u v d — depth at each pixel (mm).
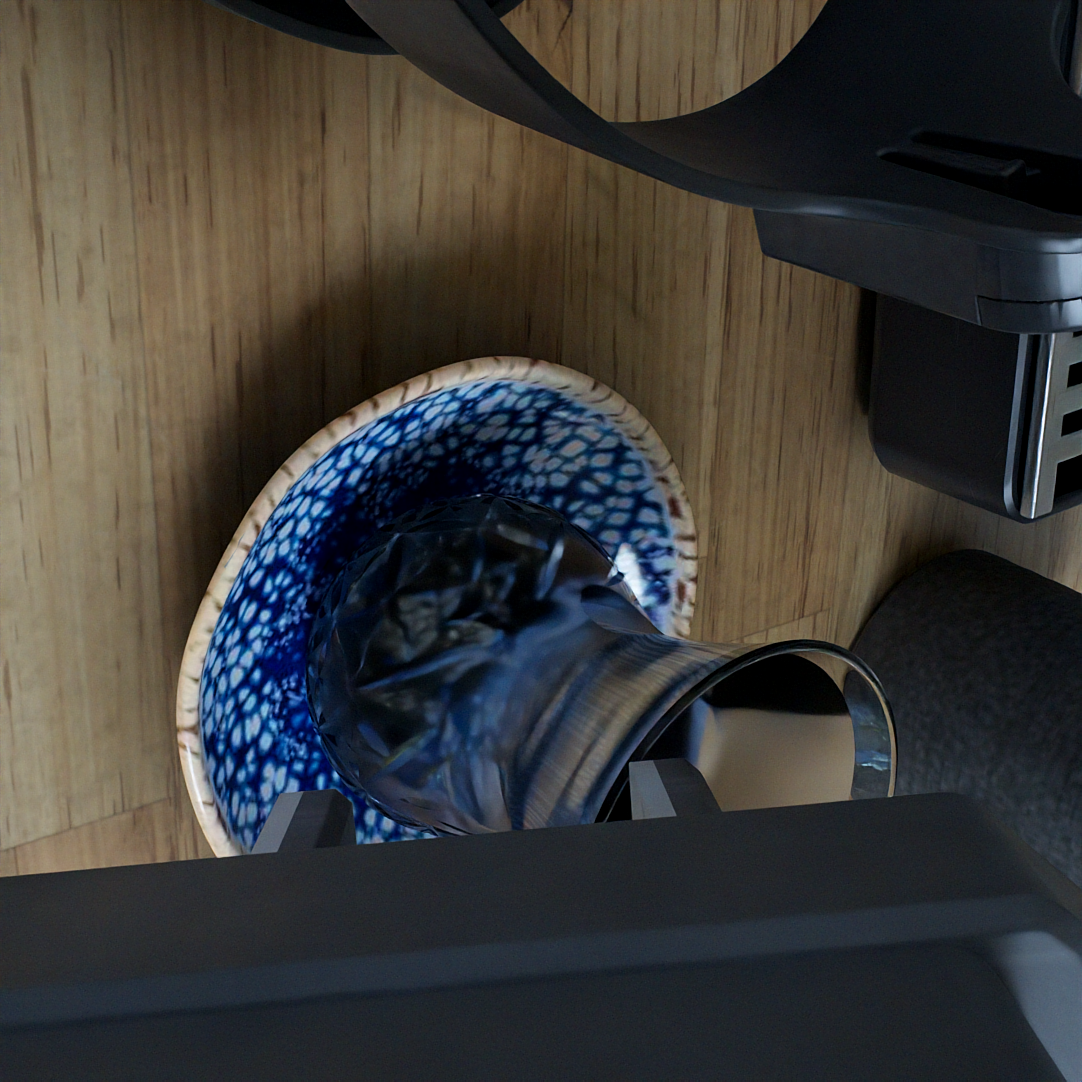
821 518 375
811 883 131
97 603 269
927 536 402
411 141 277
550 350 310
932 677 380
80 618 268
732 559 361
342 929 129
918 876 131
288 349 276
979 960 124
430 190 282
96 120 243
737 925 125
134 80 245
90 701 274
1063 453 334
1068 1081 128
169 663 281
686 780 198
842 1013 116
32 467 255
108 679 275
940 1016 114
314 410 283
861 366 367
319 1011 122
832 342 358
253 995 123
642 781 199
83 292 251
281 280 271
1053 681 363
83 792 279
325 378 282
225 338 268
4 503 254
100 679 274
